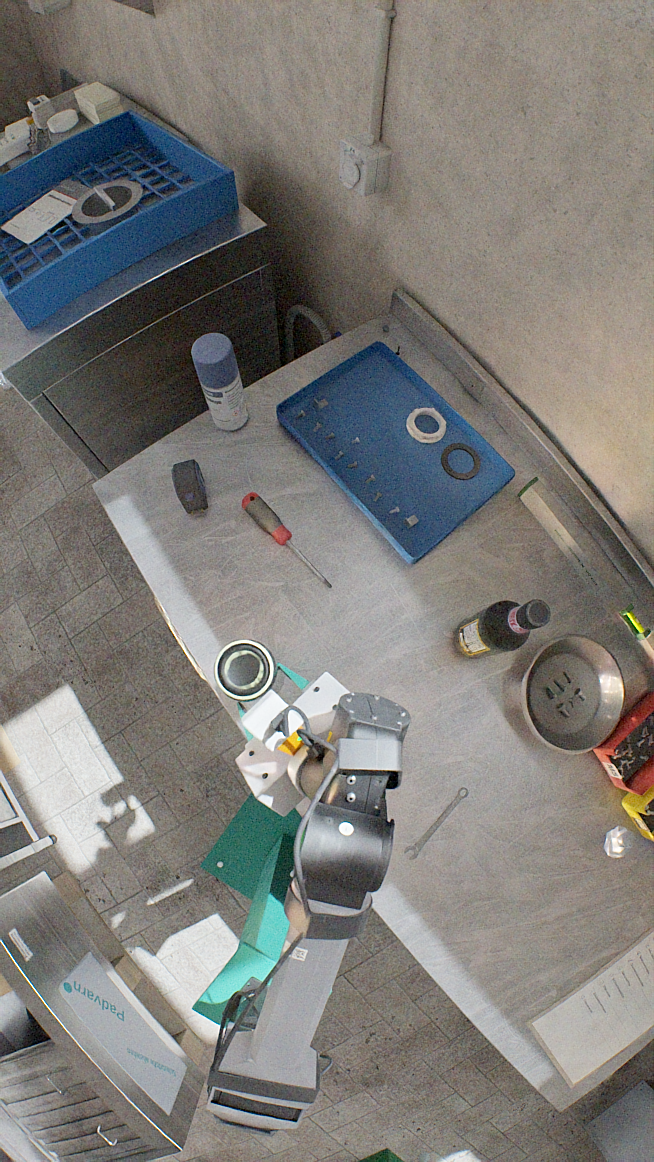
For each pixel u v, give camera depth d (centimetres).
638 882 64.6
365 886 27.9
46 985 89.7
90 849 140.8
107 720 153.2
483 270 70.4
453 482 83.8
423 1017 124.4
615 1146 85.5
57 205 90.1
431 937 63.6
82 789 146.5
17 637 160.3
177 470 77.1
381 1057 119.6
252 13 62.0
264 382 89.6
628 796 67.8
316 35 57.3
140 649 159.8
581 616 77.6
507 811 69.1
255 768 43.8
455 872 66.6
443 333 86.0
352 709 36.1
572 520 76.8
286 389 89.1
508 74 41.3
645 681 74.4
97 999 100.5
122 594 164.9
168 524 81.9
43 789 145.9
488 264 68.6
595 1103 106.8
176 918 135.0
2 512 173.5
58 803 144.8
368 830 29.4
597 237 49.2
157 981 127.8
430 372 90.4
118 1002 106.2
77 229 89.0
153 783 147.8
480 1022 58.5
